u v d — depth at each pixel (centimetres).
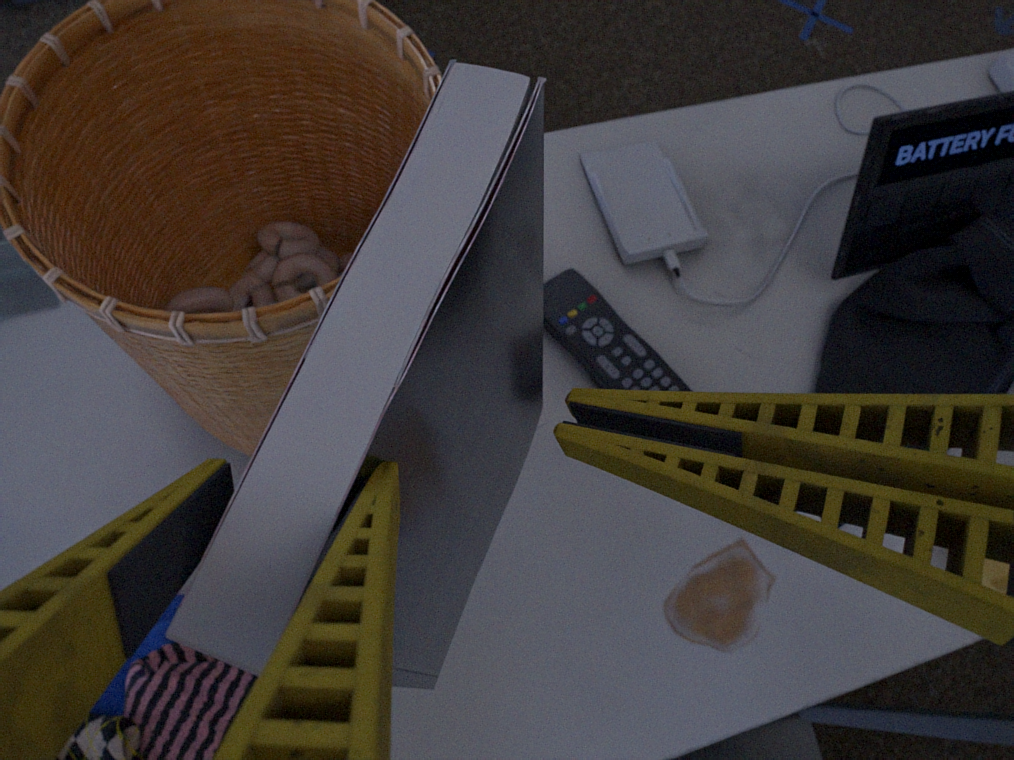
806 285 78.6
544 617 63.8
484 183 16.0
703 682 62.9
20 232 37.1
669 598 65.2
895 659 65.0
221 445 66.9
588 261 77.3
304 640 9.1
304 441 13.8
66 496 64.0
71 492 64.2
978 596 13.6
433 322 14.9
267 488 13.5
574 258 77.3
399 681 23.6
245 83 53.7
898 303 74.5
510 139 16.7
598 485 68.5
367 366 14.4
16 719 8.8
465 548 27.9
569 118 199.9
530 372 28.5
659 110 203.7
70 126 46.1
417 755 59.0
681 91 207.0
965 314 75.4
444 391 17.4
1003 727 84.3
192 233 63.5
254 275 67.0
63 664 9.7
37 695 9.2
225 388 45.1
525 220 19.4
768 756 131.7
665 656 63.5
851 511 16.2
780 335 76.0
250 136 58.6
